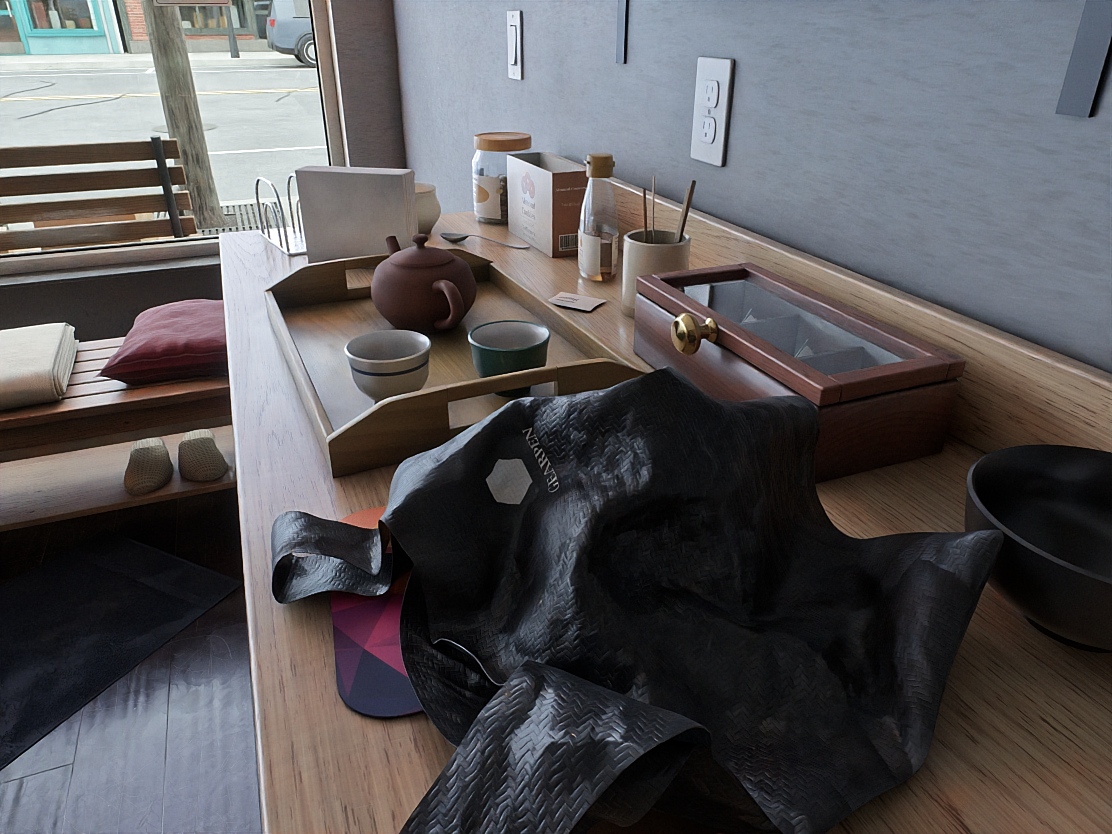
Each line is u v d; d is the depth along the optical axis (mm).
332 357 741
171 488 1941
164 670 1591
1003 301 591
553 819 250
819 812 305
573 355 746
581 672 369
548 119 1355
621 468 413
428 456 449
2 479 1977
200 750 1417
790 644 383
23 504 1876
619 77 1092
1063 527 465
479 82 1673
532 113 1419
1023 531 465
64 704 1507
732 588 415
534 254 1088
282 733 361
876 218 695
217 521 2060
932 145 627
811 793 312
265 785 337
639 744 256
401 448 574
